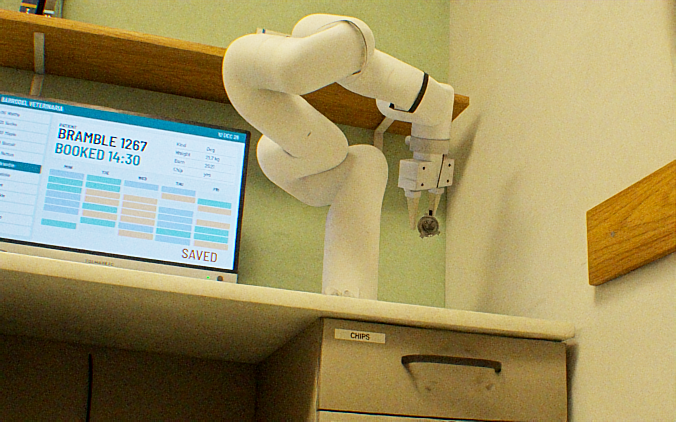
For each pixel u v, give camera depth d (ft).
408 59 7.278
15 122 5.231
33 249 5.066
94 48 5.658
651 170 4.475
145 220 5.421
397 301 6.604
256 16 6.817
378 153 5.085
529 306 5.491
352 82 4.866
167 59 5.834
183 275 5.423
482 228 6.314
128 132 5.536
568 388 4.916
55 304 4.320
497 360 4.688
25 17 5.304
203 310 4.341
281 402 4.982
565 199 5.264
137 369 5.443
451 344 4.607
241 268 6.184
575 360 4.893
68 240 5.176
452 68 7.333
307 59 4.214
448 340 4.606
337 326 4.382
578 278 4.996
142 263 5.334
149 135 5.591
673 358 4.080
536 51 5.906
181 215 5.530
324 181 5.085
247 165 5.841
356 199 4.946
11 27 5.345
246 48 4.335
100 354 5.370
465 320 4.589
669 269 4.216
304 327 4.665
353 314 4.360
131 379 5.408
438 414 4.461
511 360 4.722
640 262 4.352
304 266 6.385
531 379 4.737
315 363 4.379
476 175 6.549
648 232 4.310
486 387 4.615
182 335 4.959
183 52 5.750
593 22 5.236
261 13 6.844
